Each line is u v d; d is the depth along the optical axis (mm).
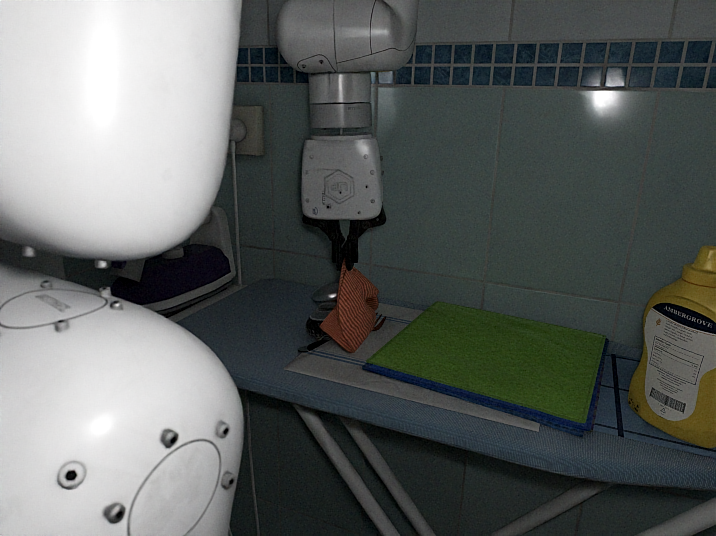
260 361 659
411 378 613
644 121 704
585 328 809
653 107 696
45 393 136
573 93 729
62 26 126
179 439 150
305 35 512
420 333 733
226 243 930
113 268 764
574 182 759
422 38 789
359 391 596
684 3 654
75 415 135
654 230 735
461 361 656
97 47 129
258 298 867
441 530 1021
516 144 776
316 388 600
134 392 143
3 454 130
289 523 1185
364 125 623
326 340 708
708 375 490
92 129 132
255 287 917
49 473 129
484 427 536
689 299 489
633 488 847
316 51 521
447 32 772
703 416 500
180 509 155
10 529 127
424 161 838
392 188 872
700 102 674
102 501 135
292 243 979
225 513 186
